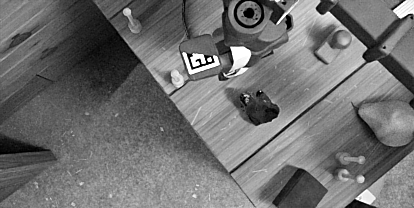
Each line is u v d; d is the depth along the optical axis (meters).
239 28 0.496
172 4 0.863
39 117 1.593
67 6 1.153
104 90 1.602
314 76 0.856
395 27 0.482
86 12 1.266
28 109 1.595
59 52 1.384
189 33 0.859
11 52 1.161
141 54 0.856
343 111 0.852
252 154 0.854
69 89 1.601
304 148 0.847
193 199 1.579
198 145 1.592
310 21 0.863
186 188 1.582
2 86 1.306
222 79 0.814
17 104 1.527
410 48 0.483
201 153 1.590
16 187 1.501
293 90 0.854
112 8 0.861
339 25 0.843
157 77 0.853
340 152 0.839
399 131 0.780
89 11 1.274
